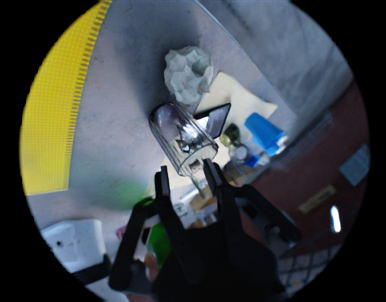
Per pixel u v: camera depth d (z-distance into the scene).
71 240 0.286
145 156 0.298
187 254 0.088
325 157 9.013
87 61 0.128
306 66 2.213
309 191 9.658
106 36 0.125
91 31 0.112
